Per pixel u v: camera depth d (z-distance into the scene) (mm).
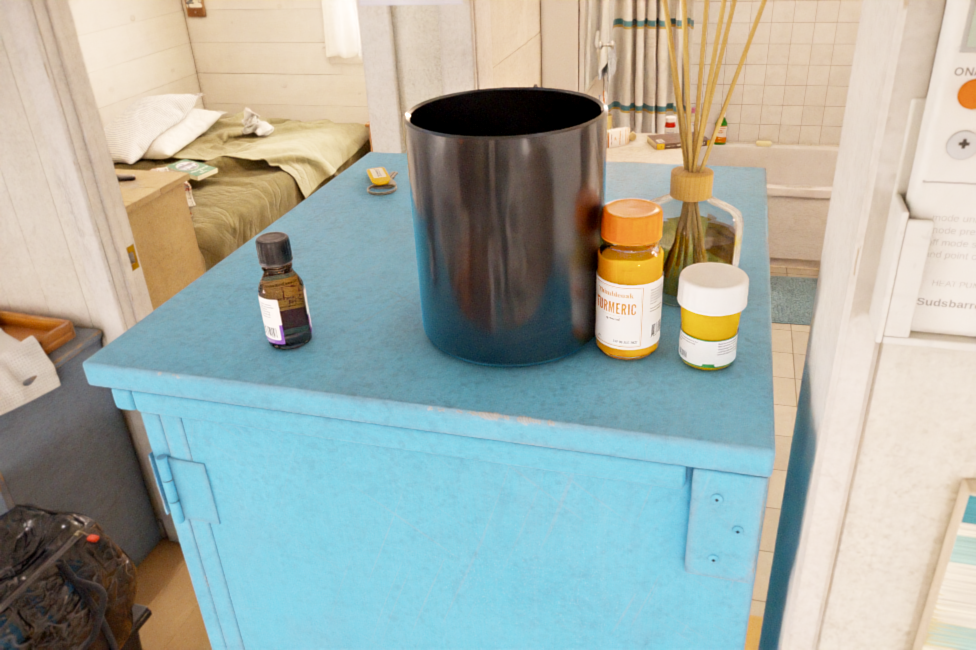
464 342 543
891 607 491
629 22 3739
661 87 3830
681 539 517
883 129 365
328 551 619
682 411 494
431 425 518
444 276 528
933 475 442
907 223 356
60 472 2186
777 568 603
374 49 1653
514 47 2327
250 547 643
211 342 600
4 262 2260
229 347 592
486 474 538
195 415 578
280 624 680
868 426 439
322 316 628
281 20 5094
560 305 528
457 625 618
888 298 373
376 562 610
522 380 534
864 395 429
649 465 487
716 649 554
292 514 611
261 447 586
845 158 457
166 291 2569
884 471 449
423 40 1632
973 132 335
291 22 5082
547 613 584
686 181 590
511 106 586
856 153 419
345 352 577
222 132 4587
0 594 1591
